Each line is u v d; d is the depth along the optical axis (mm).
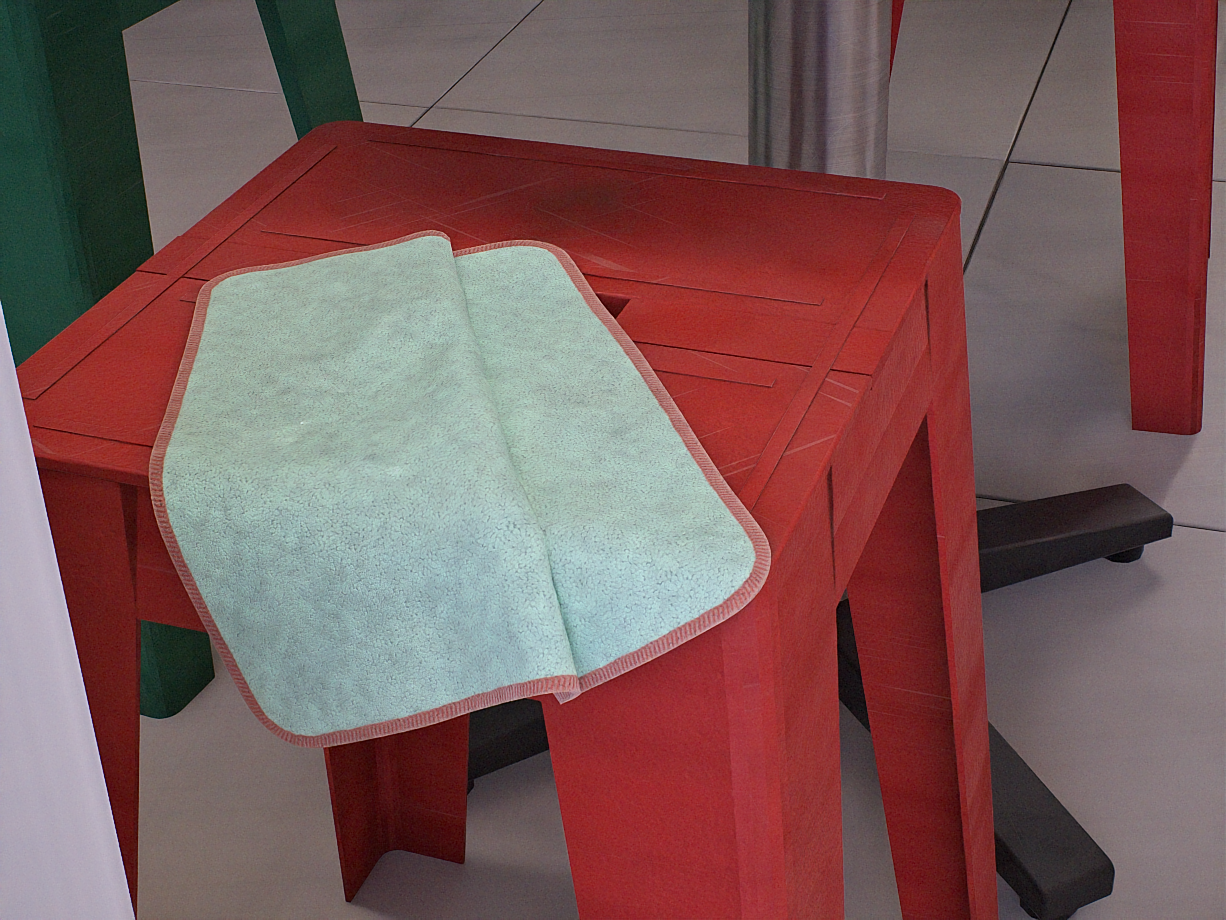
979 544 1284
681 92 2121
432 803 1112
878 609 918
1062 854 1069
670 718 594
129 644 658
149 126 2093
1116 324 1652
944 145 1978
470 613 587
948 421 785
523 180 802
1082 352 1614
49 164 1104
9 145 1109
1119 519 1331
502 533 577
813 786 634
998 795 1100
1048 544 1301
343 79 1337
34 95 1088
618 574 572
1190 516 1408
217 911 1110
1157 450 1483
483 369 663
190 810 1182
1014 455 1484
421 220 774
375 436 621
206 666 1280
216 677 1290
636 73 2173
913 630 918
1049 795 1101
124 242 1158
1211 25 1370
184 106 2137
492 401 622
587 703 602
